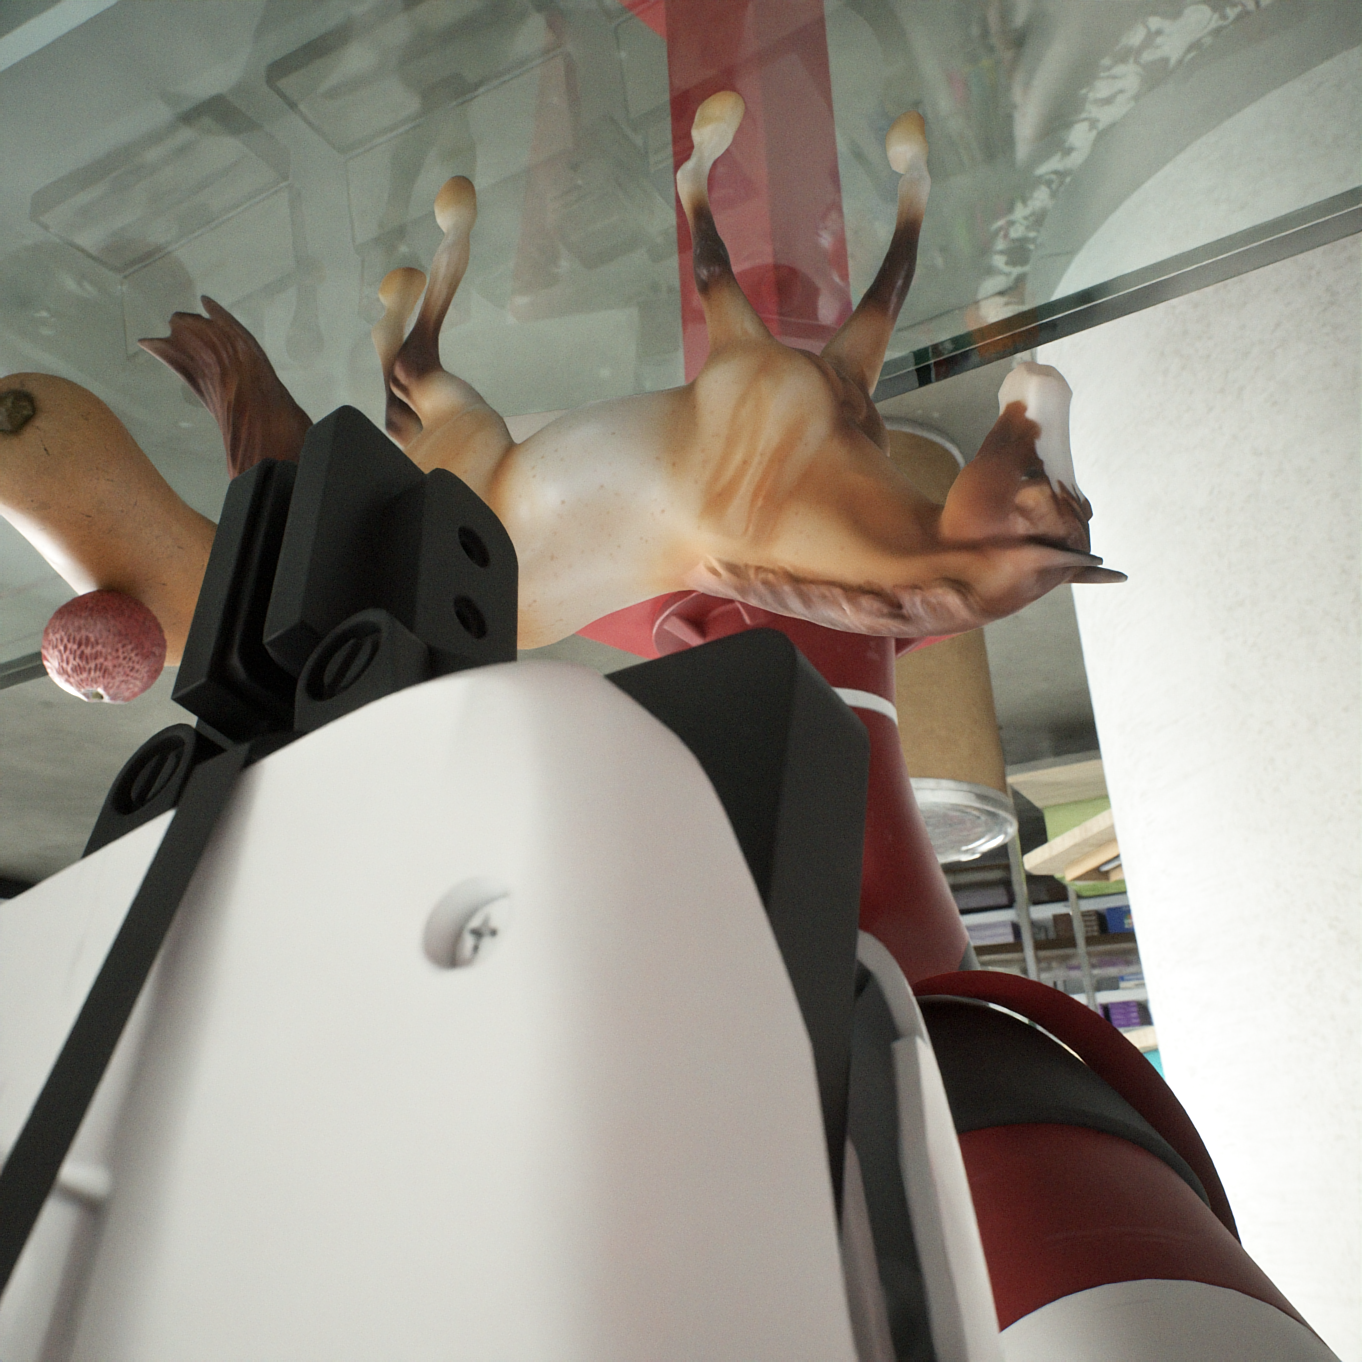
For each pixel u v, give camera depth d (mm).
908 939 804
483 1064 65
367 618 127
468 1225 60
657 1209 60
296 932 79
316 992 74
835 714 104
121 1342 67
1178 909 1433
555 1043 64
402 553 144
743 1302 61
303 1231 65
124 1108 78
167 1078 77
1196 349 1480
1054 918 5197
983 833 2131
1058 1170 275
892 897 835
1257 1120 1307
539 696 81
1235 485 1408
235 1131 71
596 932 69
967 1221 90
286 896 81
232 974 80
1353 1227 1203
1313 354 1373
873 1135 103
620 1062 64
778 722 98
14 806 3873
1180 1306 237
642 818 75
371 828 81
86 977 88
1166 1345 228
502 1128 63
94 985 83
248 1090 73
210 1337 64
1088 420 1648
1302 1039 1261
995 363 2072
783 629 922
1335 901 1248
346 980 74
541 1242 58
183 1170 72
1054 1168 276
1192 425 1468
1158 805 1472
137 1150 75
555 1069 64
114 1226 72
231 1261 66
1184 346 1496
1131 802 1544
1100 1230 256
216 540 154
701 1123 65
